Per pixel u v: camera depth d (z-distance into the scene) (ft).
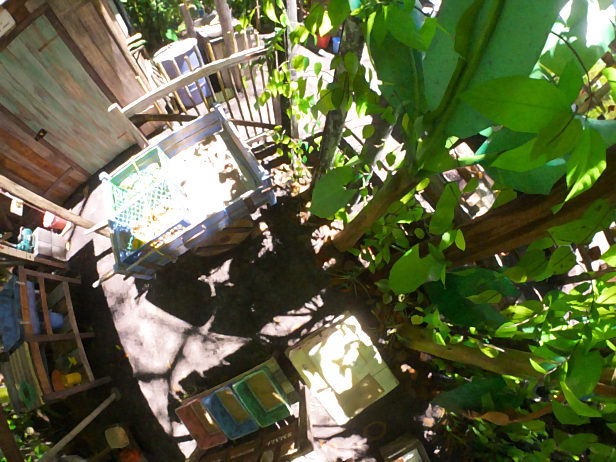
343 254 5.880
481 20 0.643
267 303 5.490
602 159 0.345
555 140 0.532
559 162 0.983
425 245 3.191
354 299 5.498
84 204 6.590
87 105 4.594
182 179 4.397
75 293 5.414
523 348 2.027
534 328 1.752
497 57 0.720
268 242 6.012
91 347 4.841
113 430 3.402
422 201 6.382
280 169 6.771
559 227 0.802
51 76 2.896
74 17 2.104
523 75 0.598
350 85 2.618
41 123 3.653
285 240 6.027
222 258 5.875
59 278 4.587
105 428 3.875
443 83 1.260
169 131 7.544
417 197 6.427
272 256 5.887
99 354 4.792
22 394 1.782
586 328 0.622
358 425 4.357
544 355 0.960
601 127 0.621
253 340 5.179
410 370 4.712
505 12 0.467
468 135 1.267
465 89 1.097
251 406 3.538
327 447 4.145
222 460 2.504
